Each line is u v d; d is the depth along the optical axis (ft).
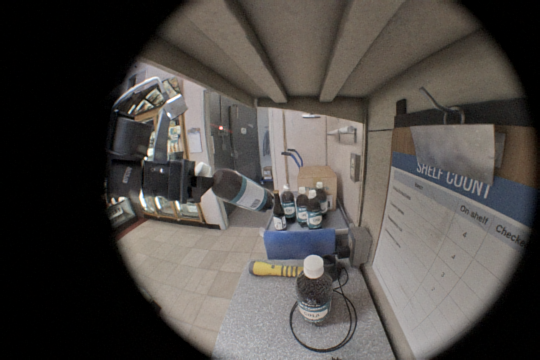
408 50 0.380
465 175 0.296
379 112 0.924
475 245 0.242
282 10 0.233
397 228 0.652
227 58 0.408
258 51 0.358
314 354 0.512
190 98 4.173
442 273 0.333
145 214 5.119
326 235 1.710
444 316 0.258
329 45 0.410
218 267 3.663
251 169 10.666
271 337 0.605
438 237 0.386
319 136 5.197
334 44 0.384
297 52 0.450
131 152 0.290
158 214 5.112
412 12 0.205
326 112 1.114
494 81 0.195
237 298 0.871
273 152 5.148
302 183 2.588
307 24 0.297
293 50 0.434
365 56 0.473
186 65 0.311
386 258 0.732
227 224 5.938
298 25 0.299
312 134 5.152
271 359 0.449
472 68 0.249
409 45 0.350
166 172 0.463
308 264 0.618
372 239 1.098
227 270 3.631
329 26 0.308
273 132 4.982
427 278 0.395
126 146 0.266
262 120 12.367
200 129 4.572
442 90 0.393
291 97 1.054
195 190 0.562
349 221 2.494
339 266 1.258
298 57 0.489
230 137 7.723
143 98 3.347
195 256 3.853
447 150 0.339
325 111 1.111
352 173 1.737
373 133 1.053
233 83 0.659
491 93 0.215
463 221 0.296
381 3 0.169
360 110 1.135
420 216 0.492
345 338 0.614
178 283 2.562
